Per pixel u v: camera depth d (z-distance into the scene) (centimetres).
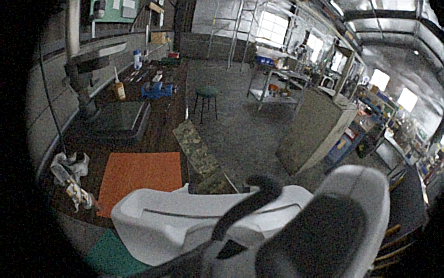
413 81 381.3
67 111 24.1
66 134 22.3
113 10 45.9
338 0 463.1
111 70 71.4
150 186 28.0
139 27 121.5
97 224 9.5
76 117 32.0
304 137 115.6
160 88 69.8
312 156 107.8
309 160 112.3
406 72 441.1
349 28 697.4
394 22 283.6
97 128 29.3
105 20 41.9
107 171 24.0
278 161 149.4
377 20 388.2
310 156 107.4
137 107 47.4
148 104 52.9
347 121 98.2
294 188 12.3
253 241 5.8
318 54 709.3
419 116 341.8
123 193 21.9
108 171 24.3
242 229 5.9
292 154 130.3
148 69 105.7
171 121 54.9
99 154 26.7
